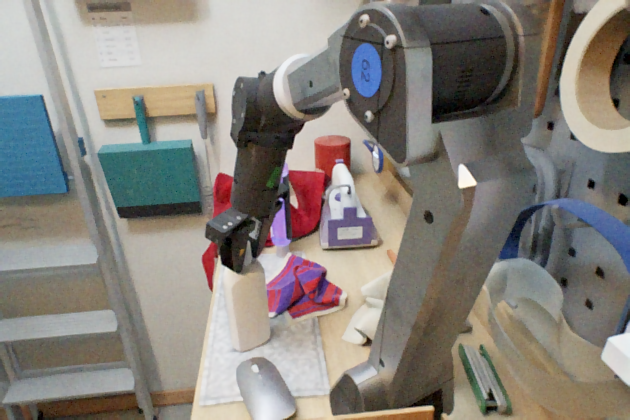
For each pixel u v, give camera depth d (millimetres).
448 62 198
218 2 1039
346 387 330
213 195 1182
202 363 599
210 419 515
